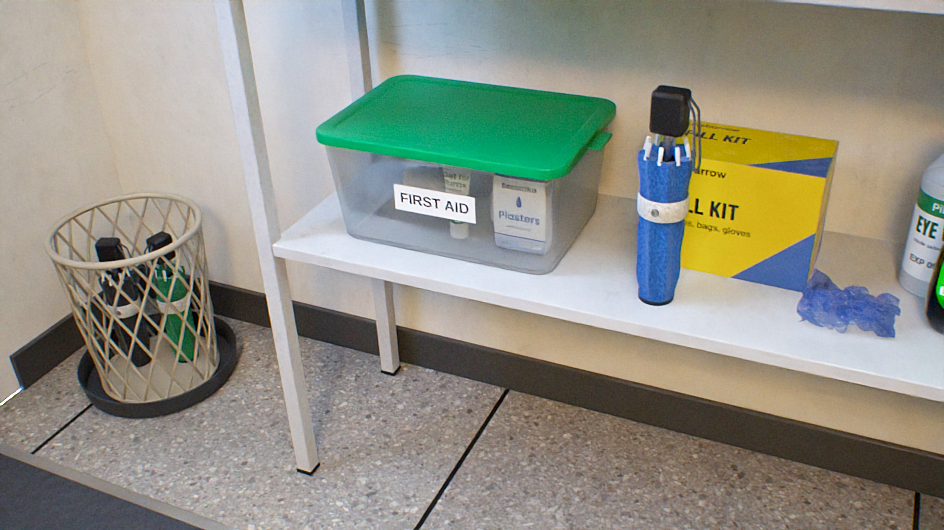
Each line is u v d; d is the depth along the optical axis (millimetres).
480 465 1439
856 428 1357
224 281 1788
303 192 1588
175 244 1459
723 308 1052
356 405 1575
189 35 1523
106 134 1722
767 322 1025
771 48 1142
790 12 1112
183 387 1592
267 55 1476
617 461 1435
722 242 1089
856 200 1190
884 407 1320
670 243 1015
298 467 1435
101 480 1432
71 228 1568
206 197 1695
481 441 1486
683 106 936
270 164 1588
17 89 1523
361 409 1565
